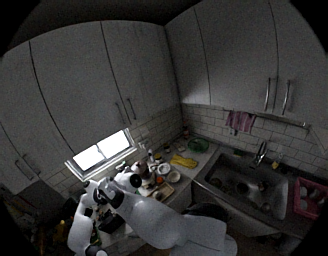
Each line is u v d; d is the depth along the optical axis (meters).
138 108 0.574
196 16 0.333
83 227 0.213
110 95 0.446
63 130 0.321
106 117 0.462
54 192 0.449
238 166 0.811
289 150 0.401
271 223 0.217
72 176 0.583
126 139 0.950
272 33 0.143
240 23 0.216
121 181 0.426
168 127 1.223
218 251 0.079
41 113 0.229
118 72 0.436
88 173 0.728
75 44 0.244
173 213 0.153
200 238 0.106
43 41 0.129
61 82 0.266
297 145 0.334
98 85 0.391
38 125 0.225
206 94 0.597
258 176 0.633
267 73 0.257
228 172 0.875
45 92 0.223
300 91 0.157
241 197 0.592
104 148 0.821
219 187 0.748
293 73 0.157
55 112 0.279
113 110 0.478
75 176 0.603
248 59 0.296
